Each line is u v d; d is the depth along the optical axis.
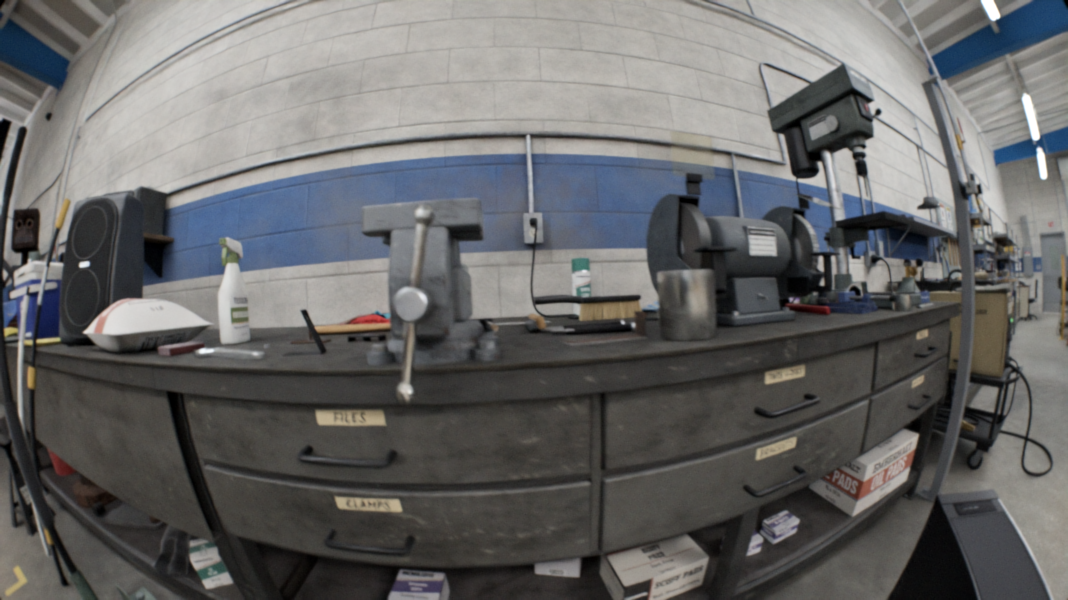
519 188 1.310
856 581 0.492
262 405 0.409
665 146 1.375
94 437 0.331
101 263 0.496
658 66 1.367
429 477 0.441
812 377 0.514
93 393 0.336
